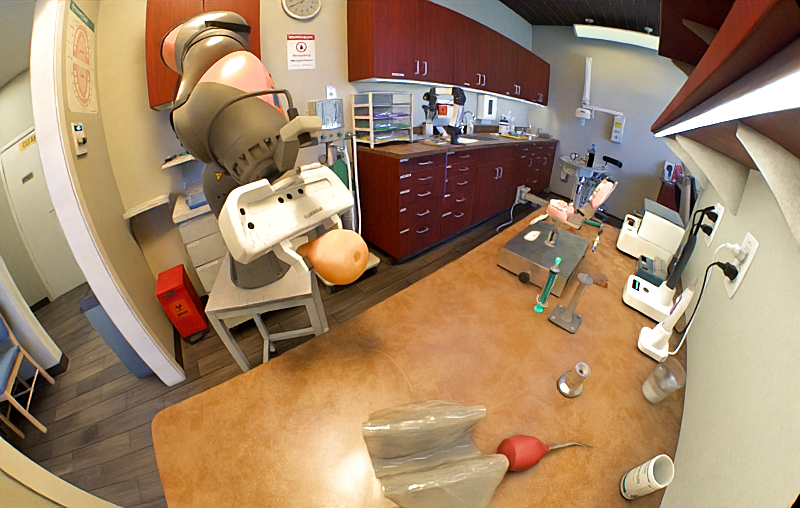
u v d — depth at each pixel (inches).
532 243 21.67
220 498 6.41
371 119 64.31
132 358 36.83
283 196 11.67
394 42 54.90
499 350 14.53
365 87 69.42
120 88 27.73
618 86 87.60
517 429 10.10
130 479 18.60
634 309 16.04
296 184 12.42
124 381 36.80
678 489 3.54
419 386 12.77
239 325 58.88
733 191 8.38
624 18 55.27
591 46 87.48
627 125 93.41
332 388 12.58
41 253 43.41
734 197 8.42
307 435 10.14
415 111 85.40
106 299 26.63
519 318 16.70
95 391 30.65
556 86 115.93
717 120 2.79
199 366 46.45
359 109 71.81
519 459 7.64
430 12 55.74
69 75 11.90
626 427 8.46
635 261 22.10
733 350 5.38
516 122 133.23
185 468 7.09
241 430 9.77
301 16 46.43
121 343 34.30
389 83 73.72
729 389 4.33
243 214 9.55
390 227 75.16
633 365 11.73
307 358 14.21
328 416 11.14
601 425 9.11
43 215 41.46
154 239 47.55
